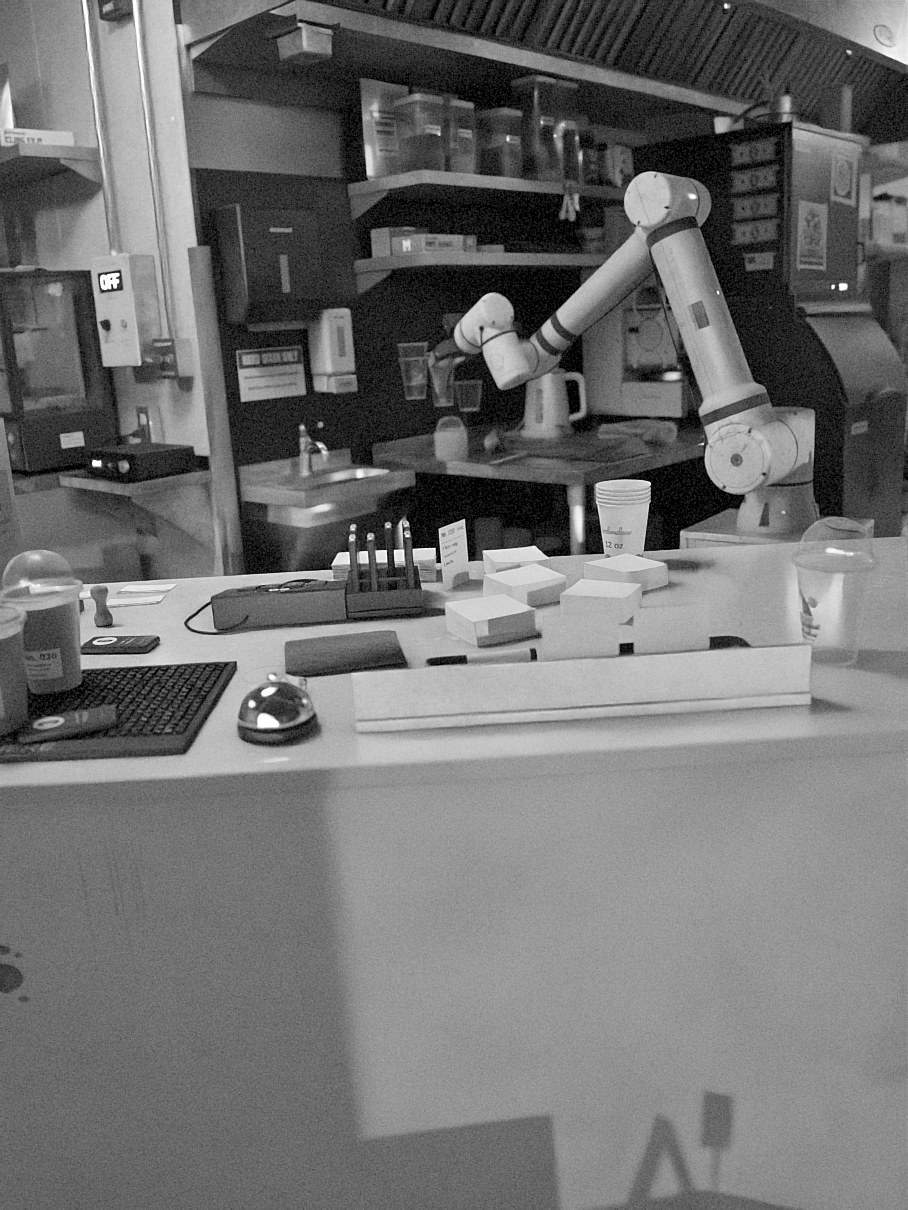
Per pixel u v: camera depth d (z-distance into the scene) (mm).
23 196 3248
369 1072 1093
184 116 2562
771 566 1620
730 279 3474
